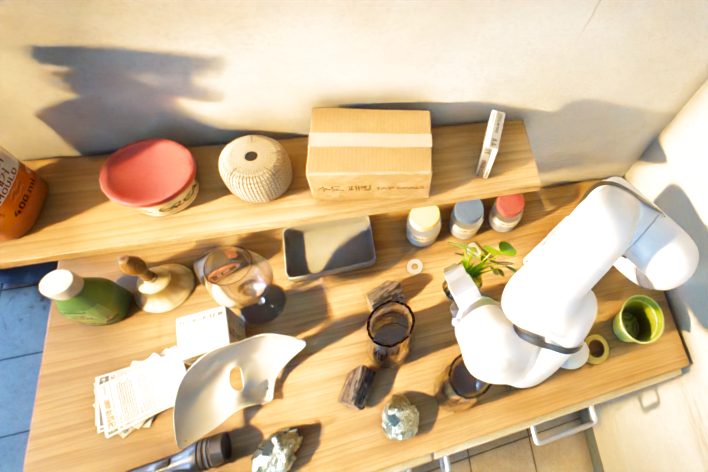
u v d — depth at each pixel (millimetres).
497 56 688
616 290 1081
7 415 1300
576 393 950
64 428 717
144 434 740
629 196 623
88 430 724
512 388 908
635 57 789
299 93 639
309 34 557
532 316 591
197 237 617
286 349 804
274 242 924
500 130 708
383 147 652
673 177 1056
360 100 687
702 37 793
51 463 696
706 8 727
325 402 825
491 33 642
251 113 647
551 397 933
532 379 642
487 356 606
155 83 557
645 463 1305
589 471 1640
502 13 615
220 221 627
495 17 618
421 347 910
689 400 1086
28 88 514
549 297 583
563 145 999
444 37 624
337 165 622
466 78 712
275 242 924
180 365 778
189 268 863
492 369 608
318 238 948
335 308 899
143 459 726
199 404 733
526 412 908
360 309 911
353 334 887
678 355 1049
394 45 611
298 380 829
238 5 498
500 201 998
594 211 568
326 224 955
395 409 806
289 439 758
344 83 647
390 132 666
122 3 461
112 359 771
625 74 826
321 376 842
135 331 797
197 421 725
